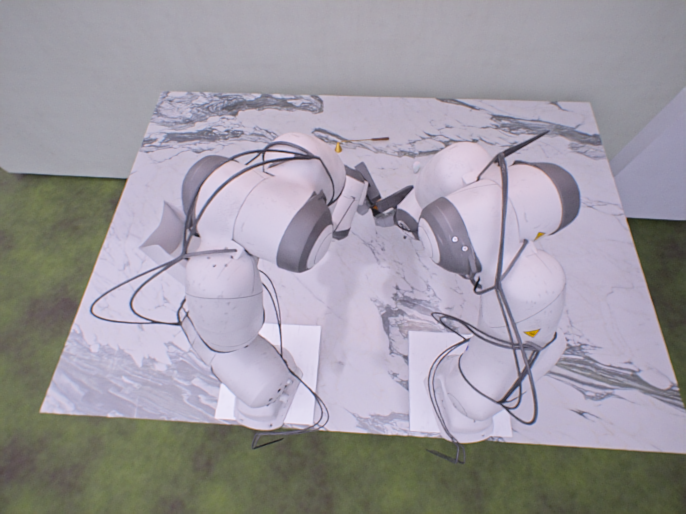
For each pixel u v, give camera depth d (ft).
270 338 3.379
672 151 5.239
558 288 1.429
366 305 3.537
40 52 4.865
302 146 1.605
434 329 3.426
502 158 1.496
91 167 7.228
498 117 4.533
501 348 1.740
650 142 5.144
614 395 3.154
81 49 4.776
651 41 4.132
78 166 7.230
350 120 4.557
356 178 2.649
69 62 4.977
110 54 4.813
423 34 4.252
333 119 4.570
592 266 3.666
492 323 1.661
